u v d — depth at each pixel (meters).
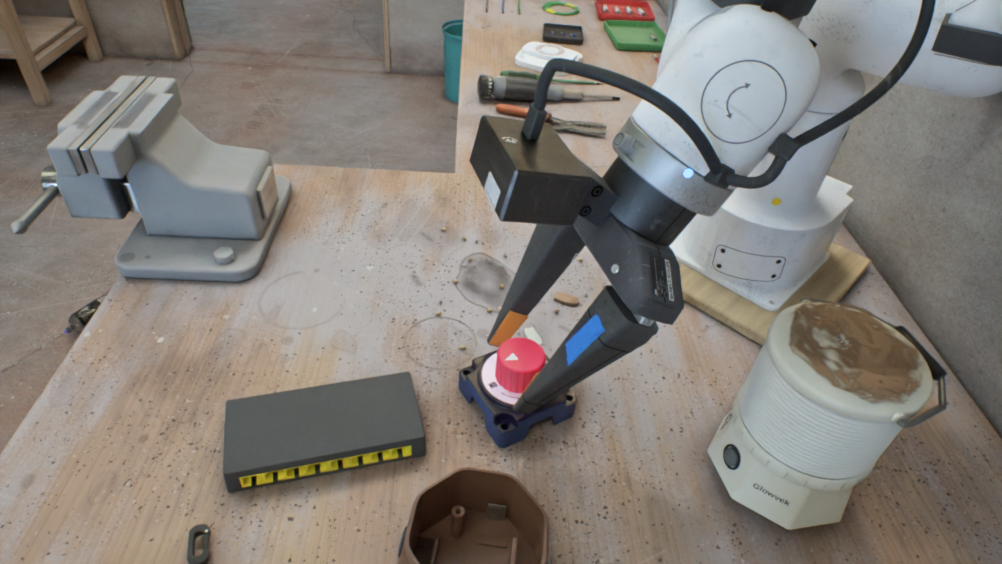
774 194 0.561
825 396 0.356
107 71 2.849
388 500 0.432
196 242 0.605
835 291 0.615
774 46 0.326
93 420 0.465
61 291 1.775
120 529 0.405
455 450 0.465
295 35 3.312
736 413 0.431
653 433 0.488
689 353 0.555
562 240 0.452
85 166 0.523
